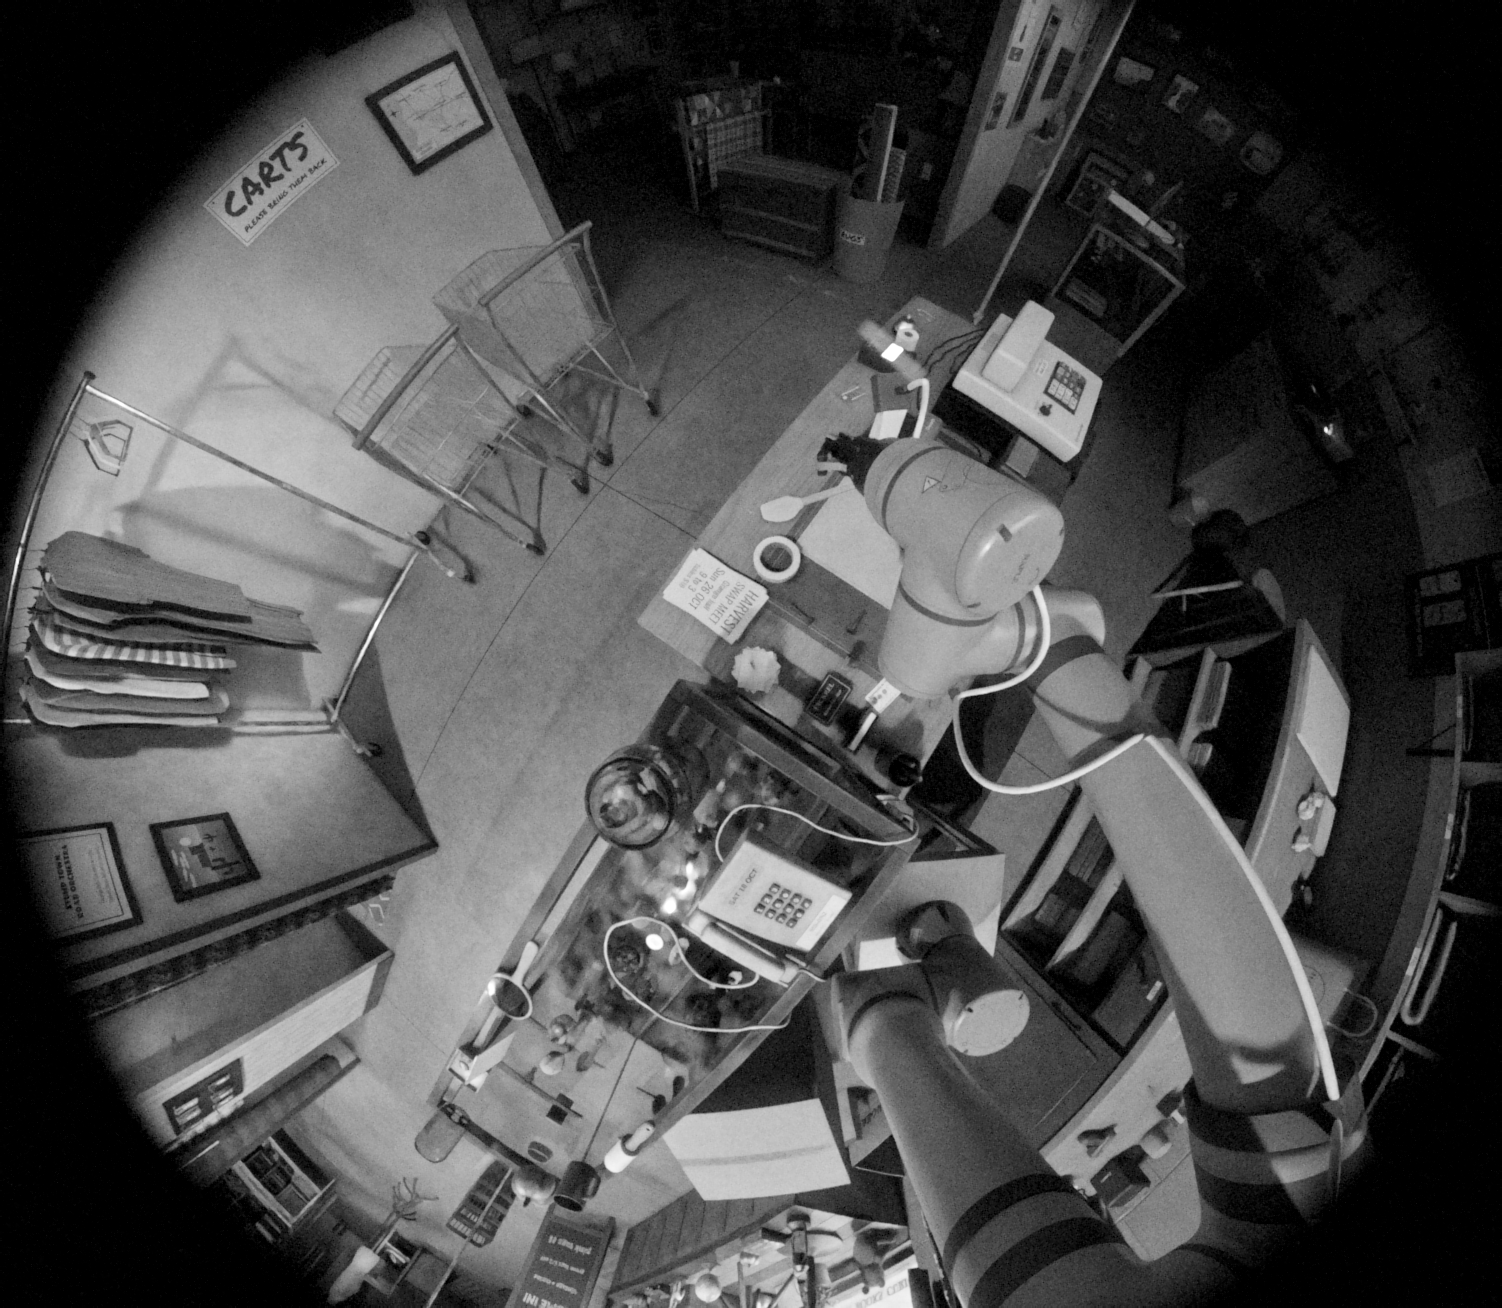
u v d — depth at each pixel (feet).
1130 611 5.117
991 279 6.071
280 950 3.098
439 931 4.559
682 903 3.717
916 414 2.773
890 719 2.492
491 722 4.970
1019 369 1.986
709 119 4.067
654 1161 4.008
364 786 4.456
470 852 4.738
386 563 4.932
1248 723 3.107
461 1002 4.396
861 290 5.921
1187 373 5.907
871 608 2.578
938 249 6.010
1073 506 5.329
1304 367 2.714
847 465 1.179
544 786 4.865
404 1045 4.188
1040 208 6.811
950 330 2.913
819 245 5.581
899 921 2.354
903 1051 1.066
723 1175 2.382
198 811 1.804
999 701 4.954
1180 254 2.760
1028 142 4.282
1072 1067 2.104
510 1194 3.119
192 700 1.815
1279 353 2.688
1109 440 5.520
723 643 2.557
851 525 2.646
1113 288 4.135
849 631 2.560
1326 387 2.569
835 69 5.268
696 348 5.711
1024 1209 0.301
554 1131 4.054
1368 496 1.958
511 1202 2.975
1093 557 5.223
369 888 3.501
